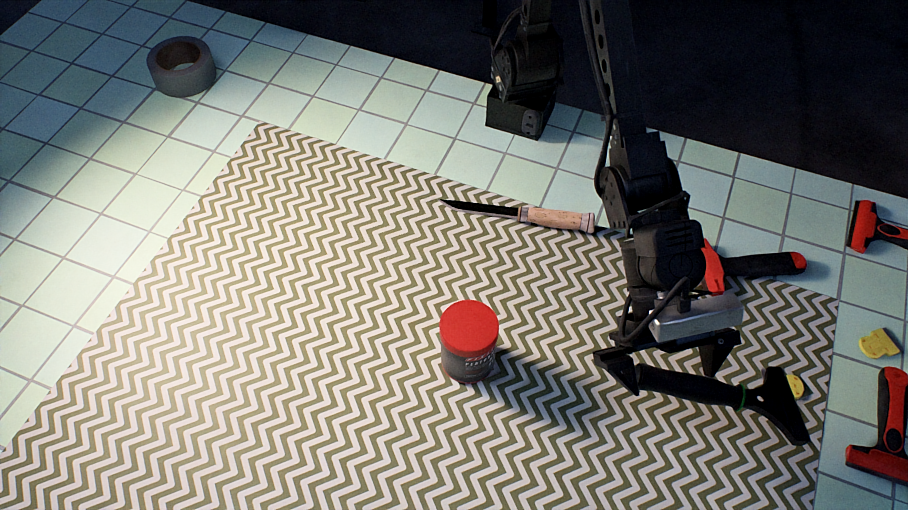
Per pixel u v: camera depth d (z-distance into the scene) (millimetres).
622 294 1106
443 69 2546
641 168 849
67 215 1193
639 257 842
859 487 942
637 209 871
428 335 1066
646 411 999
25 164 1256
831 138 2358
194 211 1197
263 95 1352
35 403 1008
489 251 1151
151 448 970
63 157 1265
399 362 1041
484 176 1240
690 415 996
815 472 952
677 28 2670
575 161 1259
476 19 2700
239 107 1334
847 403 1007
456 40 2633
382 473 951
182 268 1133
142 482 945
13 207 1203
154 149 1276
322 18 2704
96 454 966
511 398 1010
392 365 1039
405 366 1038
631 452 967
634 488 940
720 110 2431
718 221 1186
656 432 982
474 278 1122
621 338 812
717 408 1002
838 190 1222
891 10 2727
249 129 1303
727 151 1272
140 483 944
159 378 1028
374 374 1031
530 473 951
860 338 1064
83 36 1447
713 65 2556
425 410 1000
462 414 997
